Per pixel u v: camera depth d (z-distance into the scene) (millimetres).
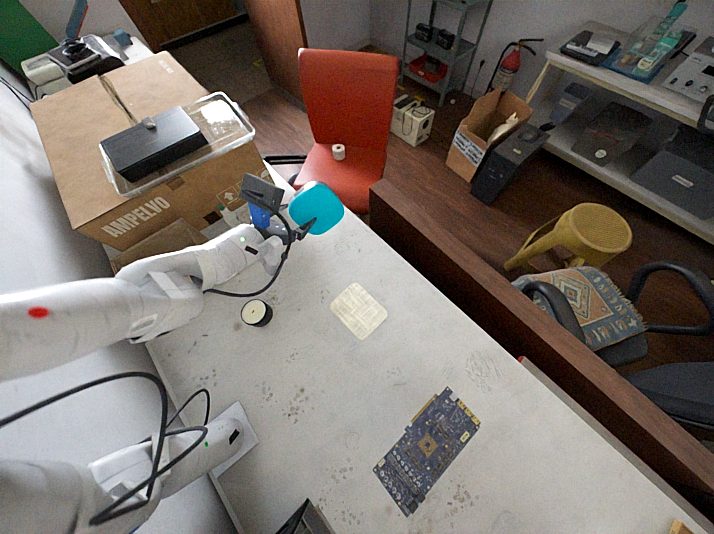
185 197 752
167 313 273
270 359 666
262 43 2068
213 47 2925
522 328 672
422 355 663
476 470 553
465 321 701
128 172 644
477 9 1914
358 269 778
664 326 916
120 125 790
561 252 1624
